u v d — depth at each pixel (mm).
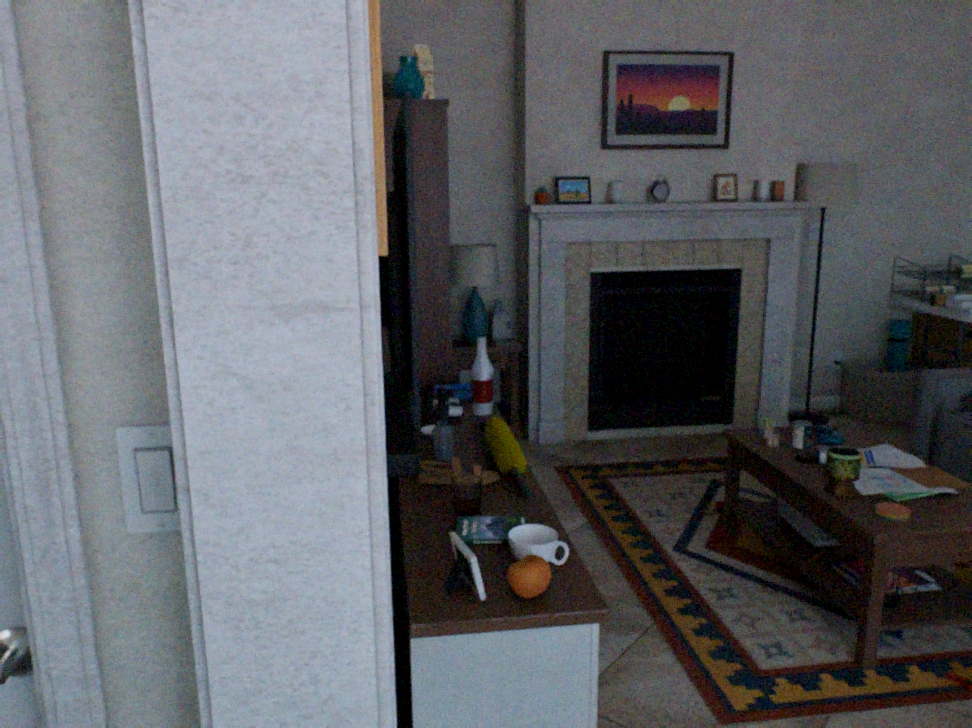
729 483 3333
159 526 807
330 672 693
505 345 4545
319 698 697
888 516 2423
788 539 3035
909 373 4852
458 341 4681
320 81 589
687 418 4769
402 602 2675
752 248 4573
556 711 1619
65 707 824
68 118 721
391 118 3129
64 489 779
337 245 616
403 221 1813
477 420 2863
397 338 1865
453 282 4533
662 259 4516
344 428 648
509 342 4603
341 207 610
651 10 4329
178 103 579
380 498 676
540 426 4600
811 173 4630
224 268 609
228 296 613
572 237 4399
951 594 2615
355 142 611
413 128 3148
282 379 633
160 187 590
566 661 1597
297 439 645
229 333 620
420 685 1565
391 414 2260
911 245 5140
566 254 4437
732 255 4566
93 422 782
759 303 4652
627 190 4525
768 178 4619
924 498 2586
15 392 750
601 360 4575
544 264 4406
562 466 4241
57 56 709
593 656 1607
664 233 4464
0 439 773
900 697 2299
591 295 4512
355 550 672
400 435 2066
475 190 4697
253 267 611
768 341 4683
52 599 798
